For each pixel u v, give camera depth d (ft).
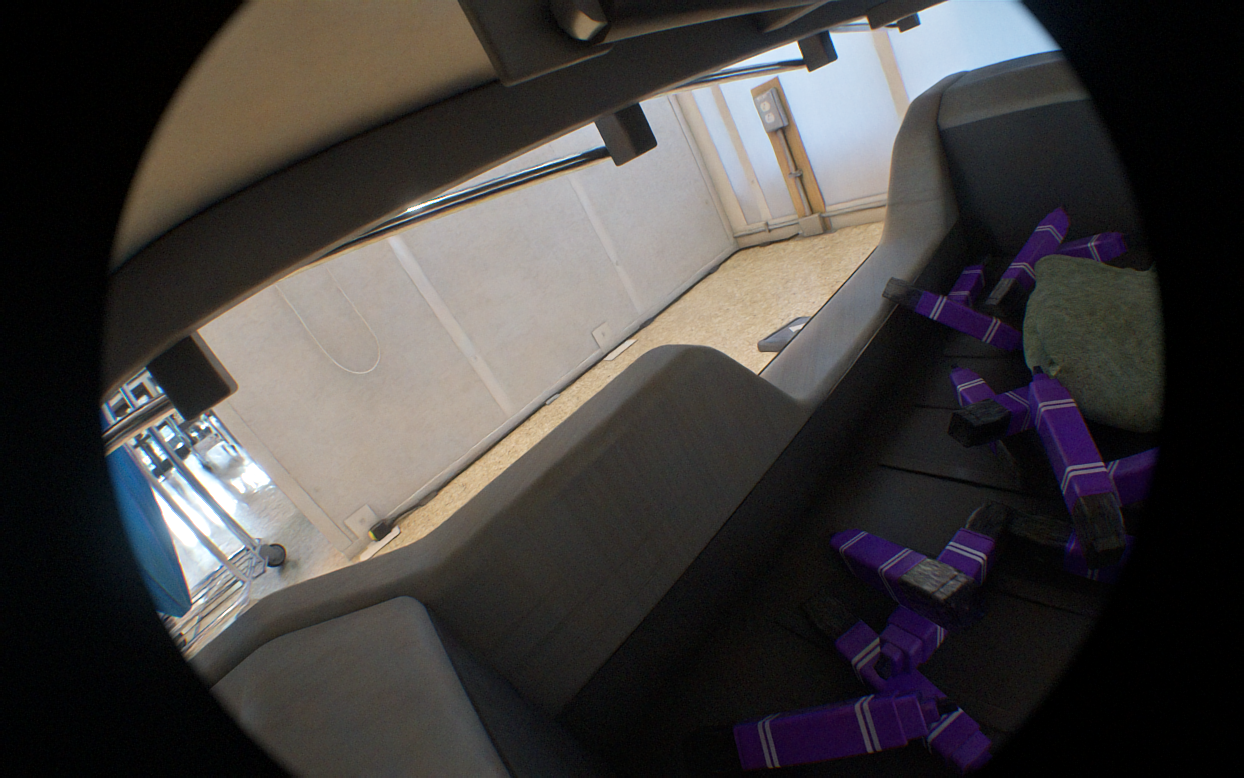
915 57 3.576
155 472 31.949
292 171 0.776
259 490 7.894
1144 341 0.866
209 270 0.710
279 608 0.603
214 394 0.784
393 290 3.886
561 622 0.814
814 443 1.234
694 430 0.981
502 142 1.006
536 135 1.051
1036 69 1.406
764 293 4.502
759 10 0.543
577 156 1.344
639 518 0.906
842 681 0.816
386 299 3.858
